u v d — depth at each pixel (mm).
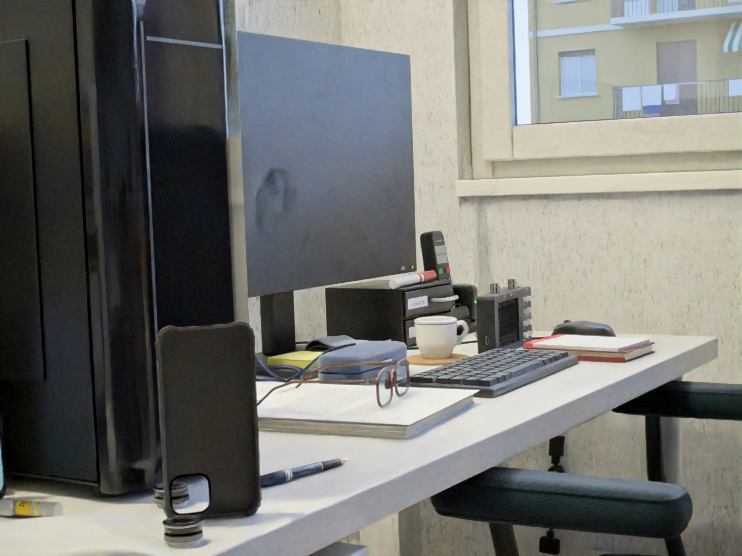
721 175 1998
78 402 1035
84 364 1027
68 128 1015
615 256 2121
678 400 1759
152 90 1038
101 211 1006
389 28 2318
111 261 1012
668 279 2075
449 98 2264
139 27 1024
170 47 1057
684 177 2031
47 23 1018
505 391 1490
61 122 1018
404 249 2032
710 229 2030
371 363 1458
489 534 2295
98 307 1013
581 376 1600
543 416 1363
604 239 2129
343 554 1049
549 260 2186
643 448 2123
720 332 2036
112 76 1007
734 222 2008
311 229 1802
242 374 971
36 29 1025
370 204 1940
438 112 2278
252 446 977
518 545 2265
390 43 2319
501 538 1292
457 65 2263
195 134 1086
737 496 2043
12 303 1063
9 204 1055
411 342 1942
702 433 2066
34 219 1041
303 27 2267
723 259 2023
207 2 1098
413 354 1864
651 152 2107
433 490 1150
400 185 2018
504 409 1390
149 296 1038
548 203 2178
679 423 1912
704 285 2043
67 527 909
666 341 1905
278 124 1729
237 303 1142
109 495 1049
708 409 1740
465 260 2274
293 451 1208
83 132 1006
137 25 1022
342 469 1124
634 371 1625
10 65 1040
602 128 2149
